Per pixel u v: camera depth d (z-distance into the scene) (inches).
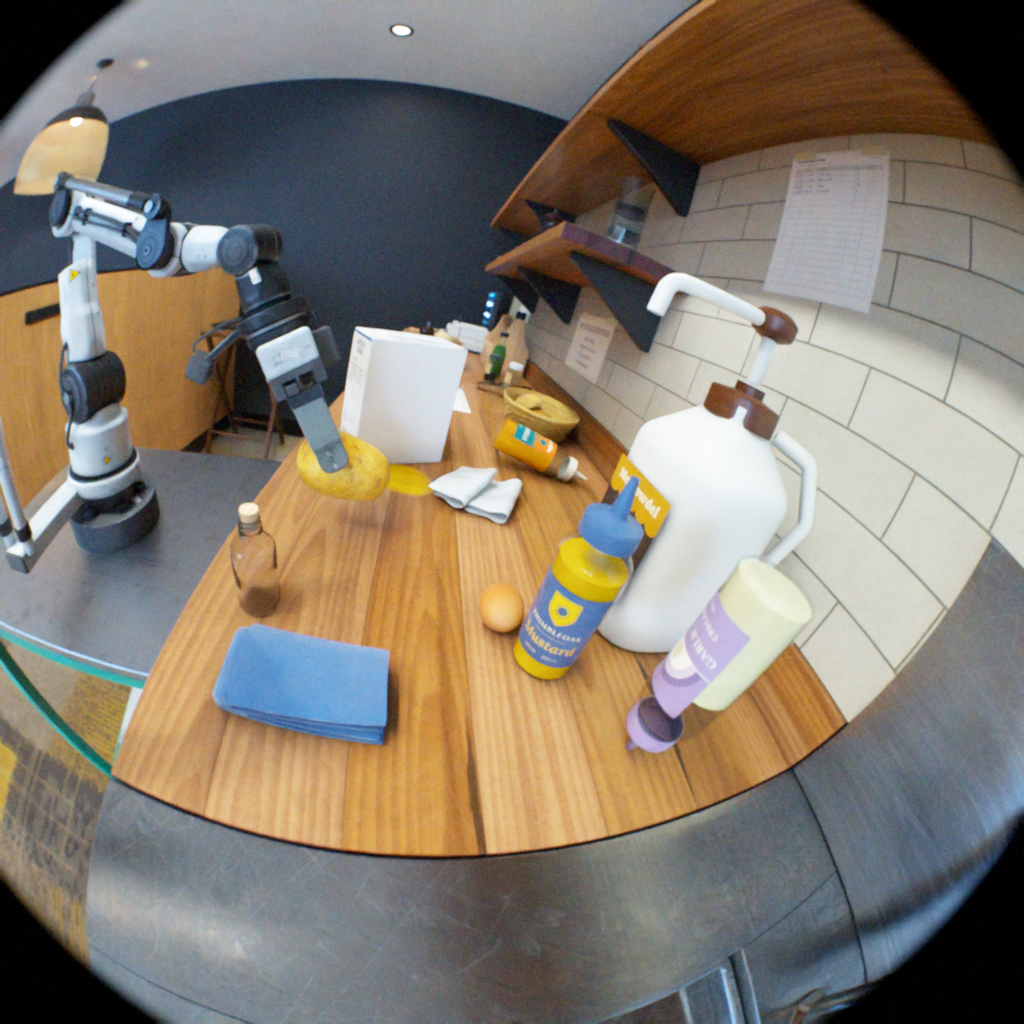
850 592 10.08
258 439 78.10
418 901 5.22
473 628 13.63
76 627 9.16
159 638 11.33
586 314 40.42
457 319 88.95
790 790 8.74
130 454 14.16
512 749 9.70
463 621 13.80
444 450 26.81
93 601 10.67
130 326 39.79
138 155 42.11
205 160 52.44
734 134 13.29
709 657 7.27
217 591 11.08
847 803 6.41
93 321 9.69
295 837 5.72
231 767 6.55
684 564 12.09
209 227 8.67
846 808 6.32
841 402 11.38
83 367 9.75
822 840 6.35
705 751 10.49
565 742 10.25
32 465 24.07
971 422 5.18
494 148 66.21
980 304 3.64
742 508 10.91
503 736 10.04
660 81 11.25
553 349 50.25
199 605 10.27
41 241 39.43
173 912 2.36
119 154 38.24
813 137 8.83
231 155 54.20
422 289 83.90
